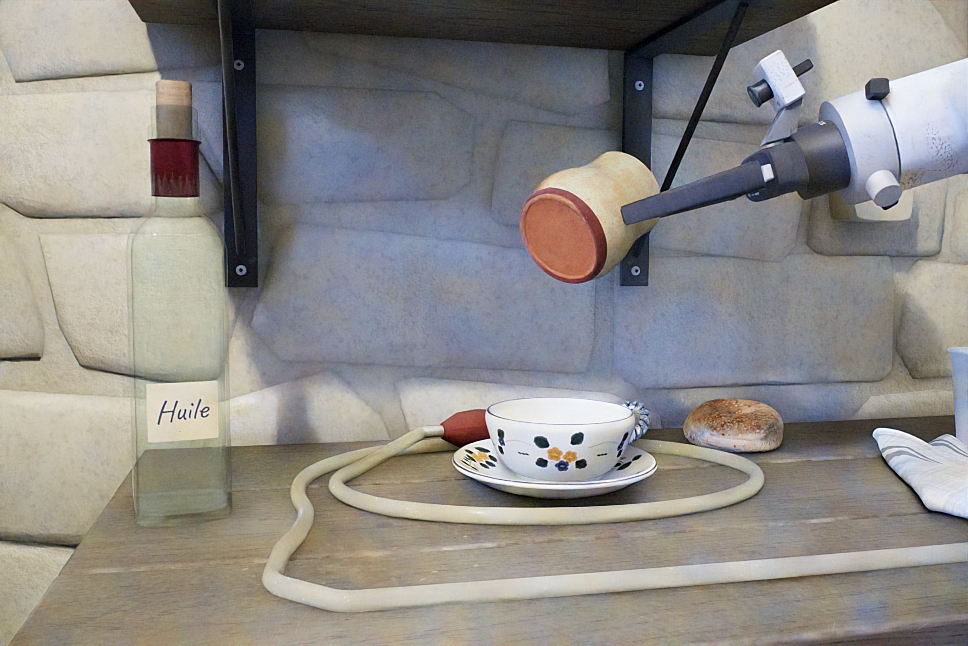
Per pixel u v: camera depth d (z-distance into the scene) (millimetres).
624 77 807
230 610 411
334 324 778
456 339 804
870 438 802
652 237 839
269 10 675
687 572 465
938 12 897
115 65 721
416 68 776
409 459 712
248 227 741
